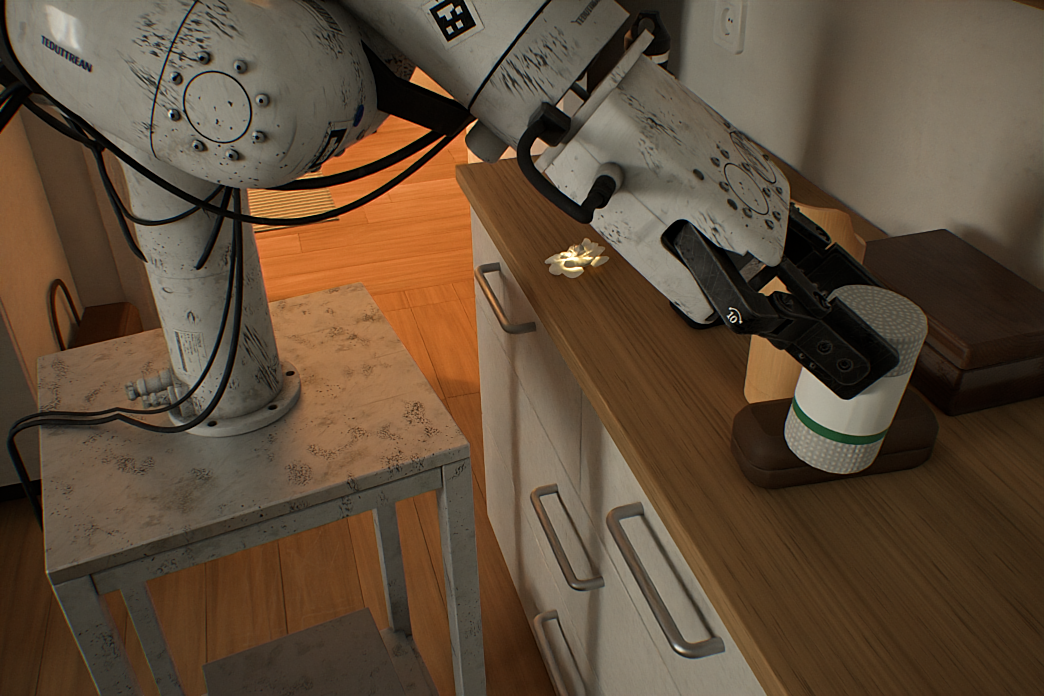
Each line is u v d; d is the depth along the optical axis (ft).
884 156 3.602
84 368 3.057
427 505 6.234
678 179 1.187
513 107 1.238
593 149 1.205
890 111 3.519
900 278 2.855
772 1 4.172
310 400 2.877
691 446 2.589
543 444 3.835
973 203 3.180
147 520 2.442
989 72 3.003
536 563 4.398
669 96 1.282
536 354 3.683
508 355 4.193
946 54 3.177
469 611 3.052
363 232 9.760
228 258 2.514
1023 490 2.403
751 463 2.393
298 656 3.934
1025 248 2.988
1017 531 2.280
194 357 2.638
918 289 2.796
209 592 5.629
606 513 3.123
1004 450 2.539
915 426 2.390
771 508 2.373
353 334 3.194
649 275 1.260
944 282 2.828
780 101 4.257
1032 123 2.869
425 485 2.696
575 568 3.675
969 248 3.010
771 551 2.247
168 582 5.704
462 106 1.359
